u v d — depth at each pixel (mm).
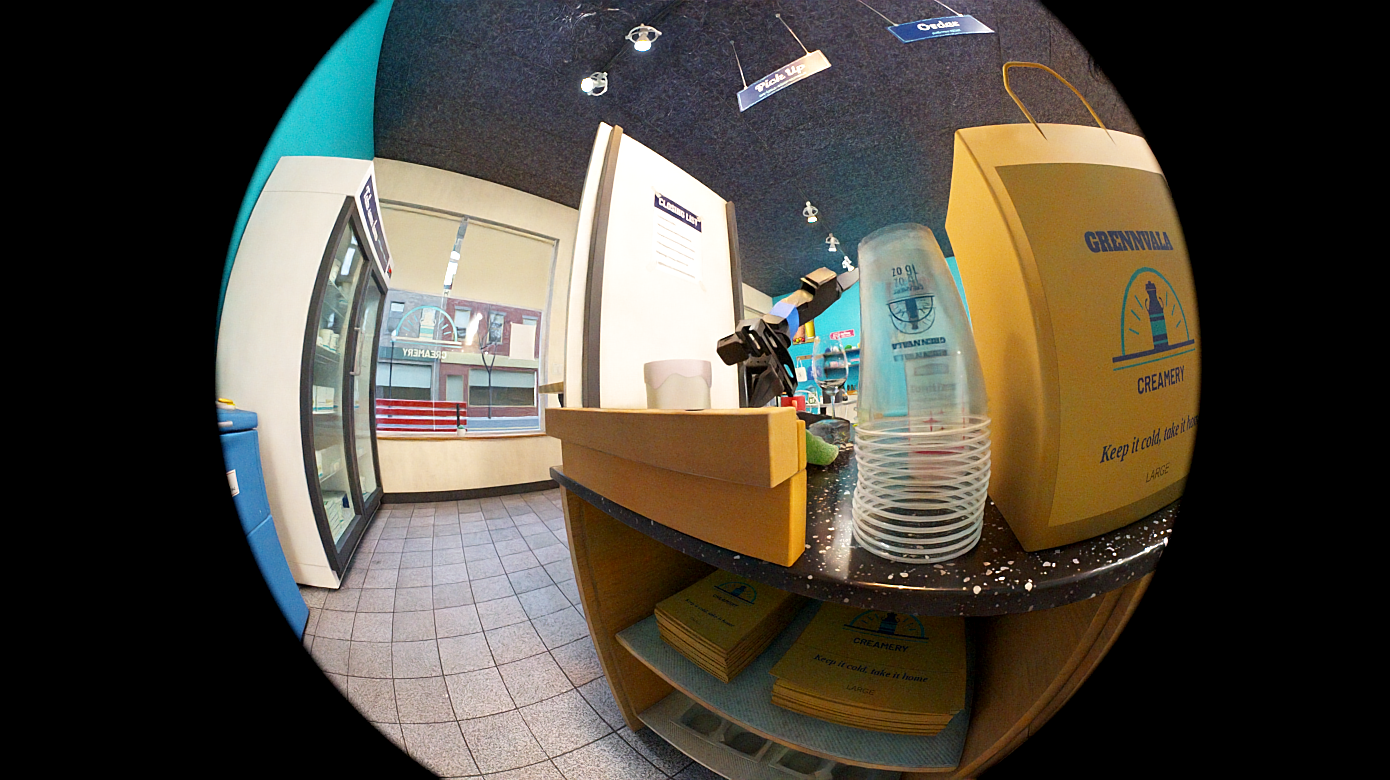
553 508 1911
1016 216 85
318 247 339
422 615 433
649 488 222
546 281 2682
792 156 2272
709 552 176
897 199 2707
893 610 92
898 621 250
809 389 3346
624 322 648
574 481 330
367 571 439
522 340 2504
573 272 553
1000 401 143
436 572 735
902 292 140
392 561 624
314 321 373
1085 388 60
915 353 131
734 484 168
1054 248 71
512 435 2183
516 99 1262
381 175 1083
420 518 1175
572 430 279
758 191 2854
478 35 564
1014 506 99
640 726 309
